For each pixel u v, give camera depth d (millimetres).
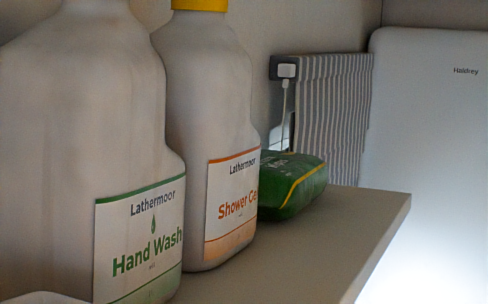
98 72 430
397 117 1735
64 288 444
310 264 648
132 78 451
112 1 473
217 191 601
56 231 441
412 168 1738
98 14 468
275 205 754
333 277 617
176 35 608
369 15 1828
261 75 1064
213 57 586
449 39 1684
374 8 1884
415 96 1716
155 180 491
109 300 455
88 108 428
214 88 583
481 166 1689
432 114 1709
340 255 680
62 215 438
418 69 1707
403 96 1725
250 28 999
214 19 625
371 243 725
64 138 432
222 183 606
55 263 444
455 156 1704
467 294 1733
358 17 1699
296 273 621
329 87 1283
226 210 619
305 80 1123
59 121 431
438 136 1711
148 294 498
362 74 1571
